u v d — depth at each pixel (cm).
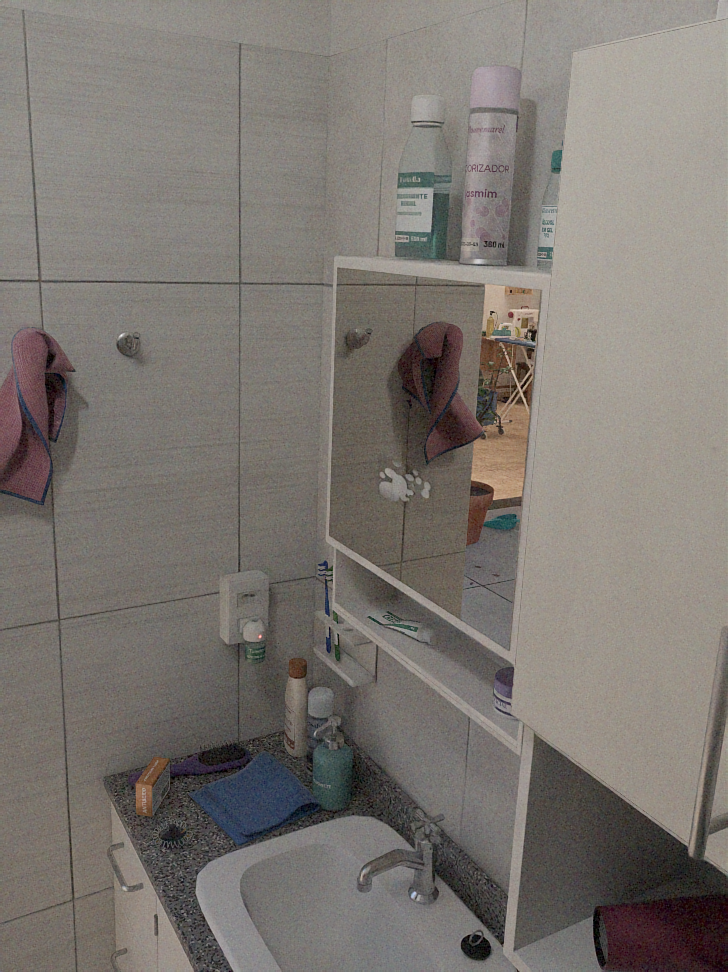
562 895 91.8
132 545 160.3
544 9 109.7
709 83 58.2
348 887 149.1
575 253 69.9
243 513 169.7
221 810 159.1
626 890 97.1
